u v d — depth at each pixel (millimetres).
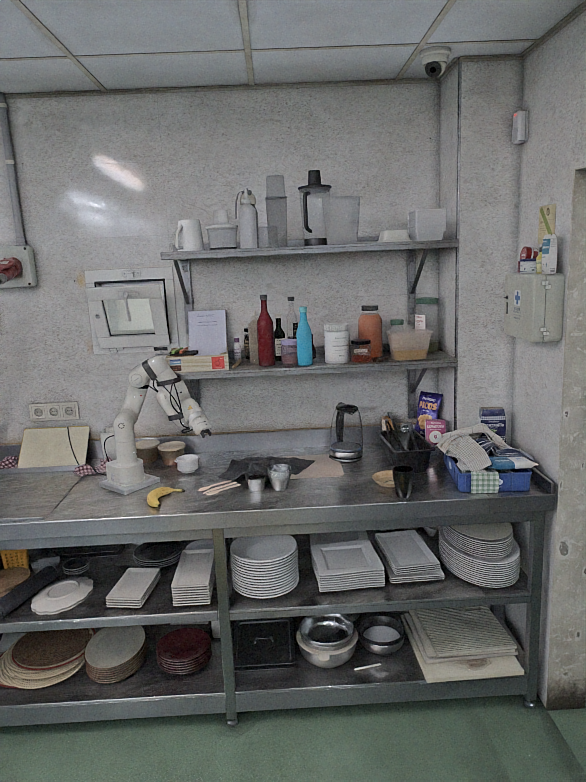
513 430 2617
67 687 2434
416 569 2430
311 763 2208
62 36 1941
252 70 2360
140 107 2577
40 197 2639
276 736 2341
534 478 2351
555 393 2202
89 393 2827
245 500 2280
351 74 2482
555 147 2109
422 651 2503
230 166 2639
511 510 2220
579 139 1945
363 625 2639
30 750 2325
